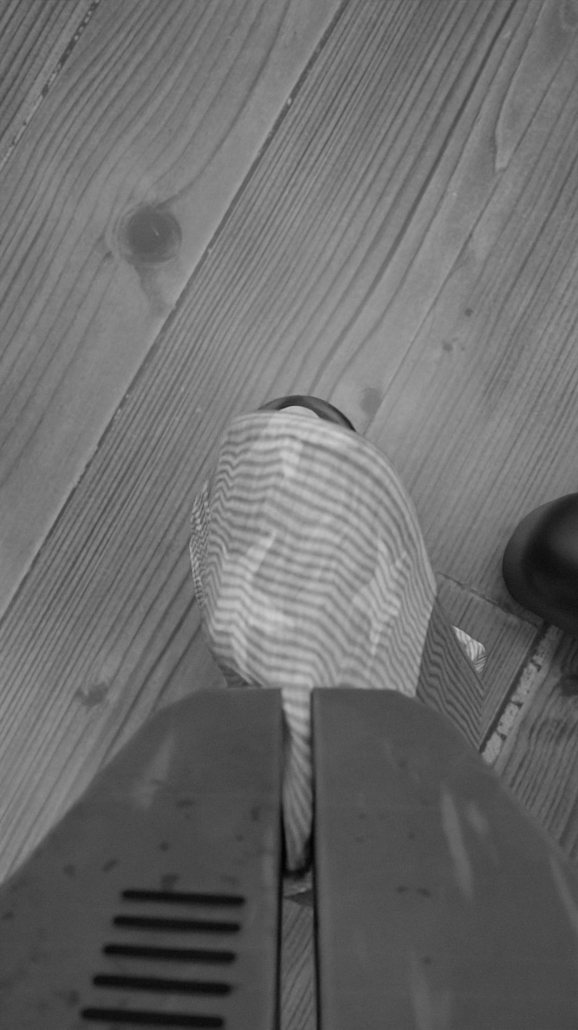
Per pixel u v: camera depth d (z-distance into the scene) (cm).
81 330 32.3
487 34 33.0
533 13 33.1
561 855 7.6
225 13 33.4
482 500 31.2
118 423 31.9
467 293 32.0
